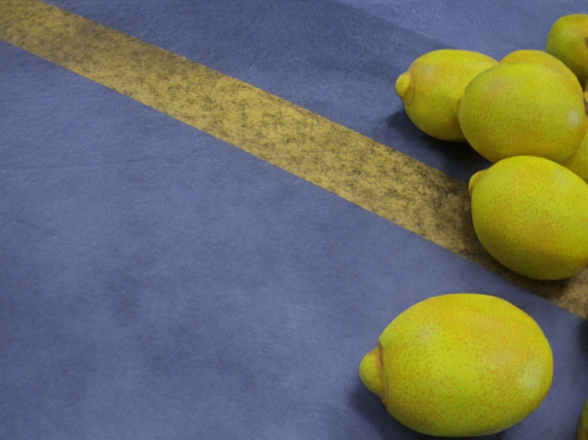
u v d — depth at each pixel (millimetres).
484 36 705
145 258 416
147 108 522
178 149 492
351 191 487
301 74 587
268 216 457
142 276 406
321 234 453
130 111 516
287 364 378
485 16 746
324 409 360
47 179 451
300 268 429
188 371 365
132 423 337
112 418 337
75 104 514
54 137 483
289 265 430
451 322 319
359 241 454
